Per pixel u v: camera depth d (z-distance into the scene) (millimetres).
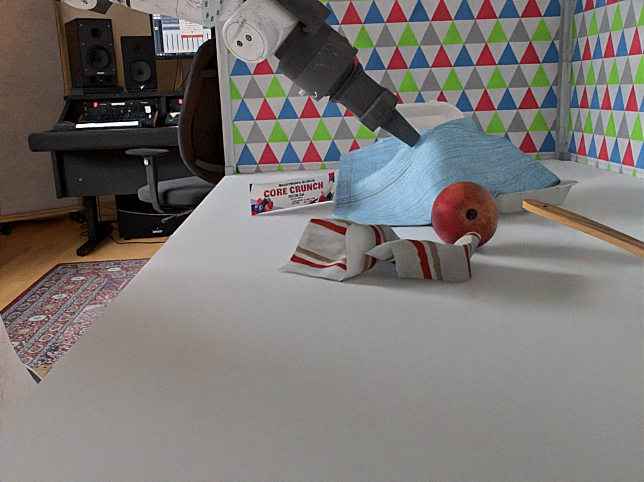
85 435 318
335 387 358
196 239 743
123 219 4289
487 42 1314
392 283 545
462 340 417
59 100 4811
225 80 1296
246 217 863
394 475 275
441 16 1300
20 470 290
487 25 1307
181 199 2927
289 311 486
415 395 345
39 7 4632
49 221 5154
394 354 400
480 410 327
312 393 352
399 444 299
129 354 417
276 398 348
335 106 1333
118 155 3893
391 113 858
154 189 2927
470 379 361
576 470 273
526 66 1327
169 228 4331
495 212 623
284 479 275
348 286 542
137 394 360
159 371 389
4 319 2840
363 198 892
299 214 869
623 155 1113
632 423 308
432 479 271
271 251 672
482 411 326
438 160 807
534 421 314
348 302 501
